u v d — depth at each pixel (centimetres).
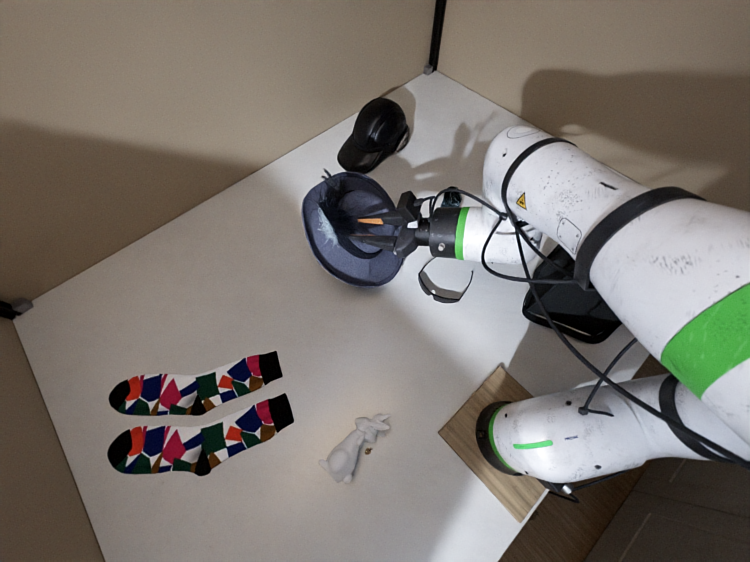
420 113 121.9
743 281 18.8
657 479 121.4
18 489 58.3
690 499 104.2
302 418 72.9
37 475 62.8
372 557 61.3
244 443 70.3
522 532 122.5
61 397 76.4
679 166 92.5
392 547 61.9
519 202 39.0
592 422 47.0
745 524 86.2
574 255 32.1
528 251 51.2
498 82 117.4
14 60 58.5
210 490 66.9
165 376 77.5
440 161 109.9
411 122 119.6
